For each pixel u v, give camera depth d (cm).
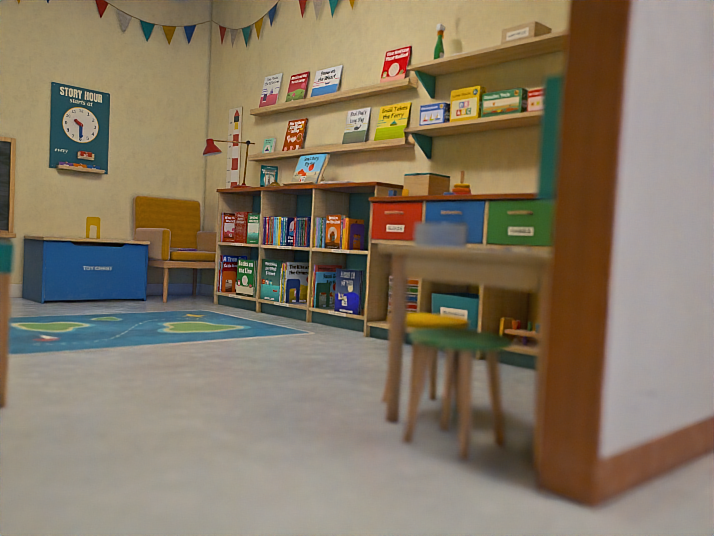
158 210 545.7
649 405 154.5
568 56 141.9
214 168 573.5
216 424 183.2
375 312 374.6
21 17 476.0
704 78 164.2
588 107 138.3
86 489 133.4
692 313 169.4
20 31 476.1
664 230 154.1
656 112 146.7
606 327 135.3
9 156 474.6
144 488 135.2
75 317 388.7
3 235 467.8
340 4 454.8
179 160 566.5
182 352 292.8
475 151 369.6
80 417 184.0
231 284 509.1
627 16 132.8
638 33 138.0
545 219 288.3
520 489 145.6
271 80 510.2
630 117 138.2
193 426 180.2
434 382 224.5
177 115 562.7
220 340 329.8
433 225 183.0
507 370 290.4
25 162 483.1
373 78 430.2
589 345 137.4
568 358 140.9
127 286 496.6
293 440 172.0
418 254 181.6
